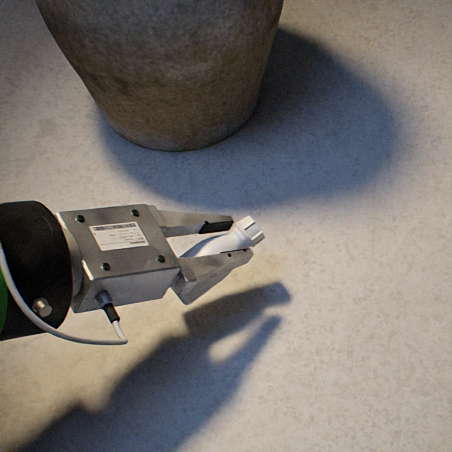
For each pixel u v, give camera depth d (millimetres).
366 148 1056
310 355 914
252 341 921
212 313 937
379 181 1031
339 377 902
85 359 907
